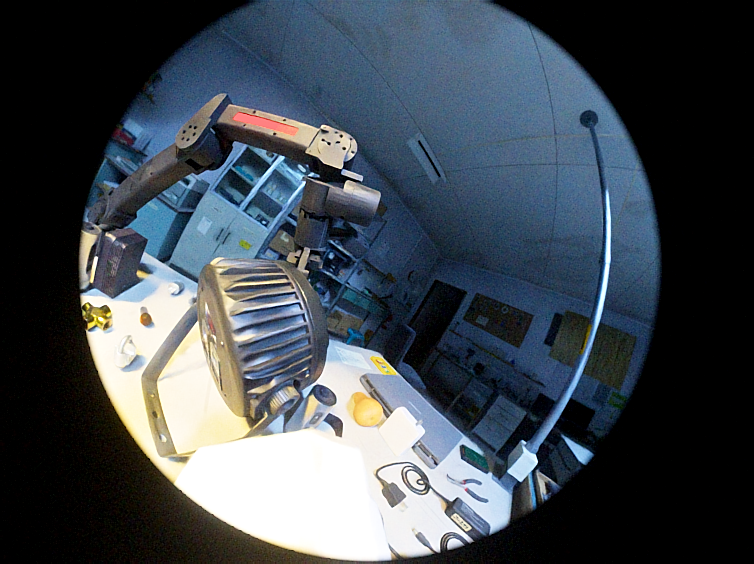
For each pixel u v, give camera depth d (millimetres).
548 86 453
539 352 1830
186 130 140
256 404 97
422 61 792
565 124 560
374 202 232
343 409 325
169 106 785
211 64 834
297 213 1945
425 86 989
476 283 3204
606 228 303
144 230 772
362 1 447
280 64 1209
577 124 494
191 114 989
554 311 1921
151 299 194
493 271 3051
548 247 1578
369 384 459
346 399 367
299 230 249
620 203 554
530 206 1366
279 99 1484
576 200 901
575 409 1013
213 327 117
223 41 744
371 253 2927
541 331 1951
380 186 2667
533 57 368
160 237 879
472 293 3165
